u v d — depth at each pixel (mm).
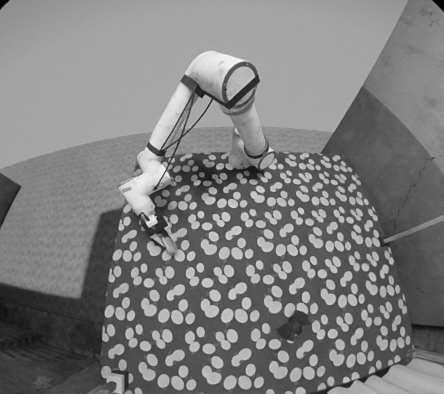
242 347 522
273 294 604
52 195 1762
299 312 548
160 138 488
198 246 696
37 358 735
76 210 1638
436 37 288
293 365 484
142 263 664
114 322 555
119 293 607
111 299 595
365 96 864
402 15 376
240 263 661
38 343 960
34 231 1525
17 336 826
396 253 780
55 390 455
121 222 752
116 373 446
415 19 328
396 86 612
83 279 1298
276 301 591
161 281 632
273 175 863
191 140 2081
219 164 902
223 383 466
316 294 595
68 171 1946
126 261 667
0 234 1511
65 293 1231
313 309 570
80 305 1193
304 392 434
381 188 886
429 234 571
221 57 292
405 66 510
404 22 389
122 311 576
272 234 714
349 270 629
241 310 581
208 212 767
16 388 396
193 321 566
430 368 326
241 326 556
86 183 1816
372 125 873
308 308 573
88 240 1472
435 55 336
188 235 718
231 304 592
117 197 1696
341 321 540
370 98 827
